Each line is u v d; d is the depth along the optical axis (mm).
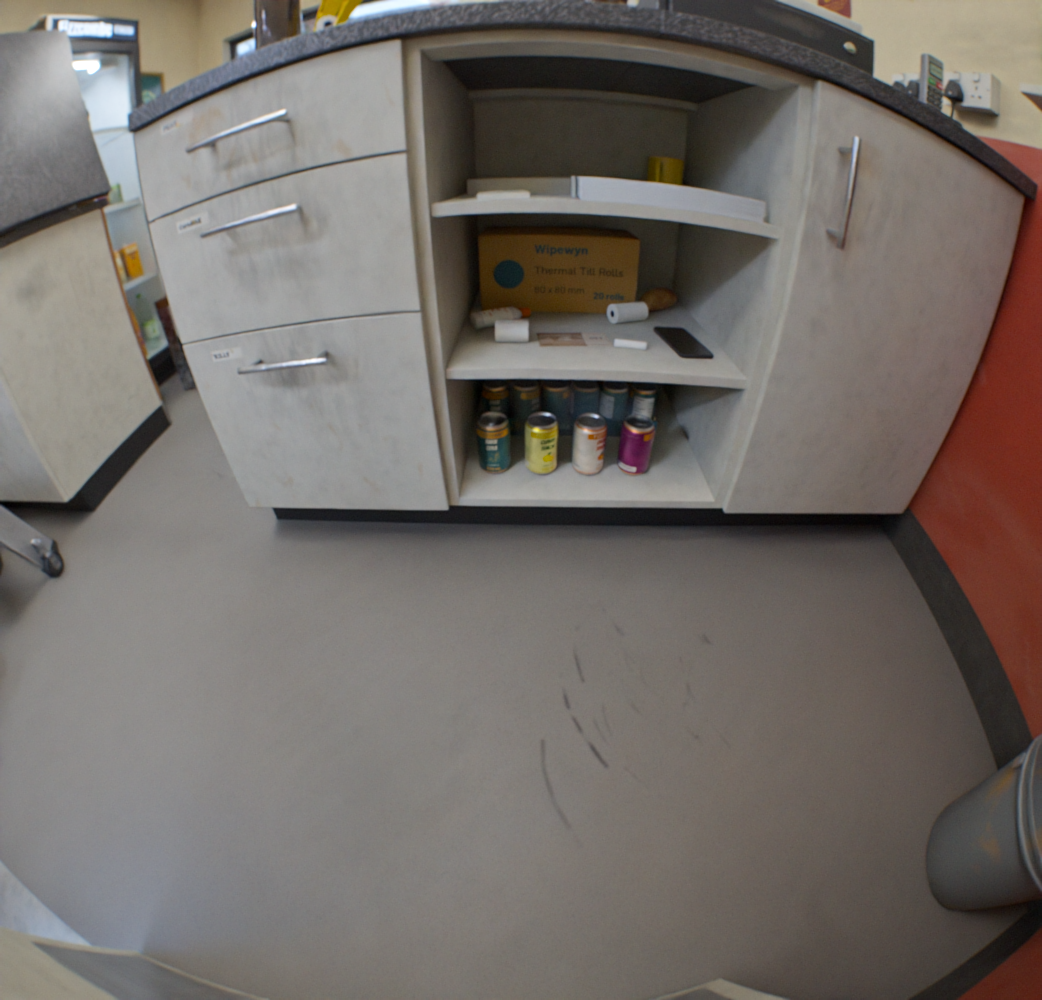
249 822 476
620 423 979
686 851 467
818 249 485
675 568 863
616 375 684
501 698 667
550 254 817
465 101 667
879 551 867
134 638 696
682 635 745
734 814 499
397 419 713
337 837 482
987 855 233
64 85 421
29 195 487
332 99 380
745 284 642
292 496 834
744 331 669
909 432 672
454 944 379
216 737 573
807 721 593
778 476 765
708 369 694
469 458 947
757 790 521
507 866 468
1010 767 291
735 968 319
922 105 281
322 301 575
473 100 728
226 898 374
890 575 810
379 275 553
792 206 465
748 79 385
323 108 387
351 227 504
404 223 505
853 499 795
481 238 798
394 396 684
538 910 419
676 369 688
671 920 393
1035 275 358
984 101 275
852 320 548
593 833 501
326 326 602
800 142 399
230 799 497
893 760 504
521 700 664
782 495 796
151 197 424
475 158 849
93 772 460
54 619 692
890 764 500
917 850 371
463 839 496
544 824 514
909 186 383
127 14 739
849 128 353
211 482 1096
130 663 650
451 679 692
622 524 954
